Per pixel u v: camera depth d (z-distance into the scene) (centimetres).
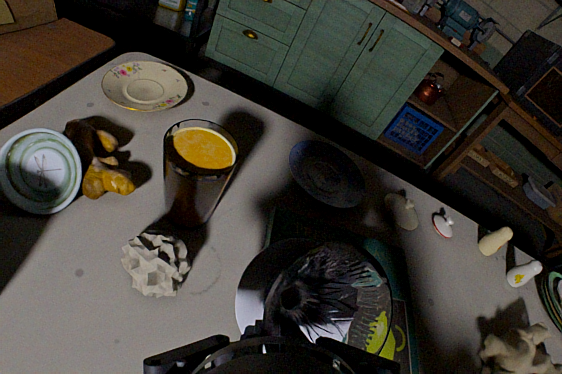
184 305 29.1
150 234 27.3
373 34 149.2
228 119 50.0
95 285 26.1
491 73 148.3
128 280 28.0
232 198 40.2
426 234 53.1
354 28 150.1
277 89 193.4
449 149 208.2
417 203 58.0
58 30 46.5
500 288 53.2
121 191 31.0
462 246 55.9
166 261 25.8
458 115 185.3
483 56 189.8
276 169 47.2
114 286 27.0
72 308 23.8
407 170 211.9
